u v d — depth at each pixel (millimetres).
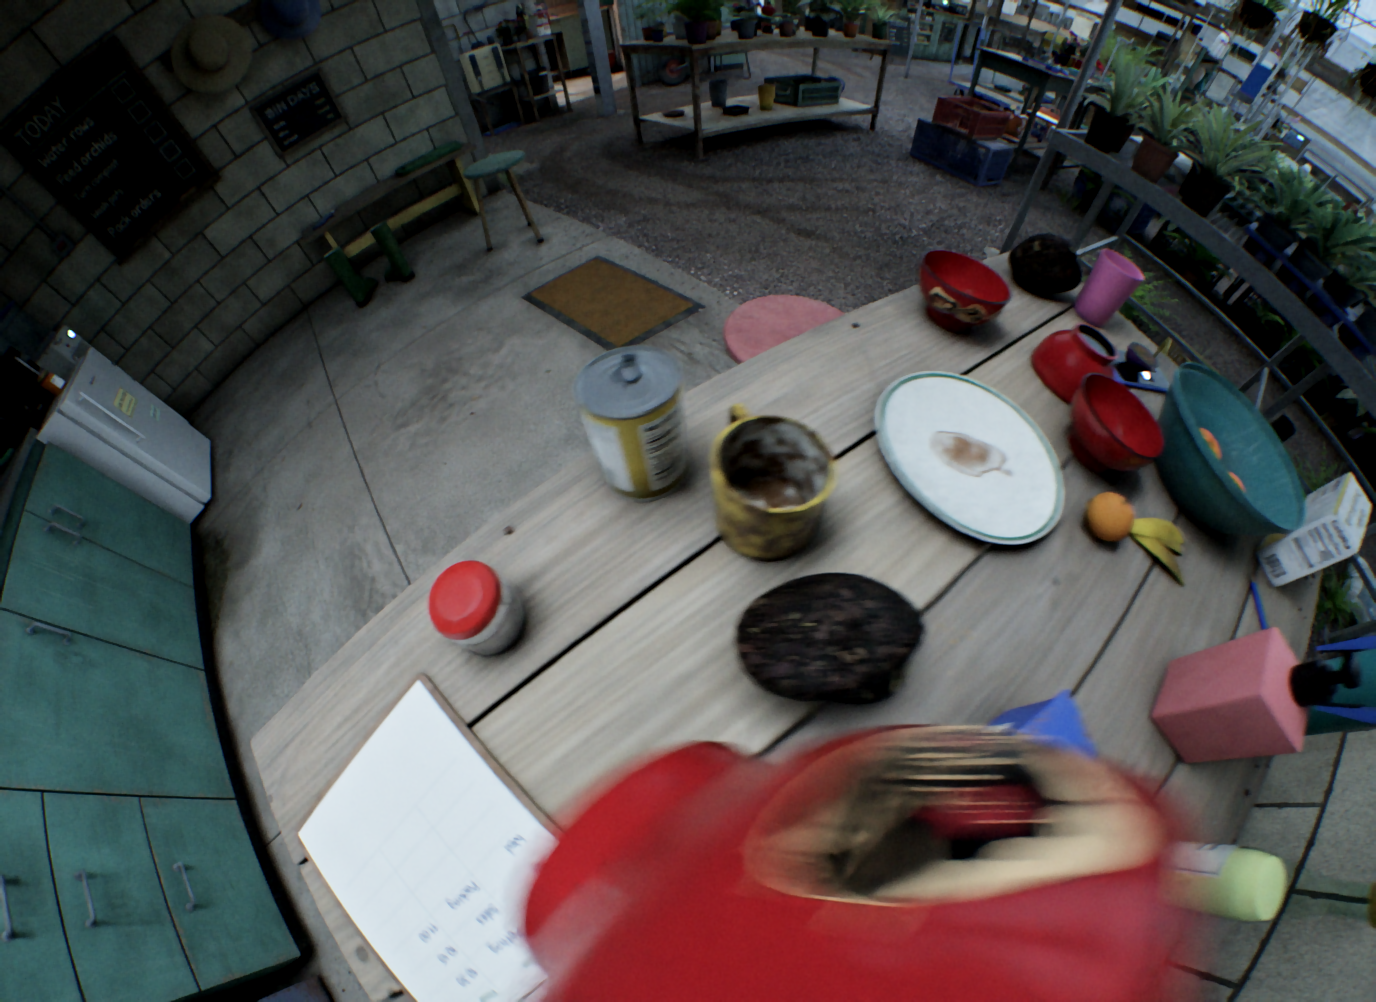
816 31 1331
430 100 1322
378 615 385
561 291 1550
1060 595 335
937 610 343
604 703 347
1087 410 313
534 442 1331
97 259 821
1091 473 365
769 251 1560
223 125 811
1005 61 1178
